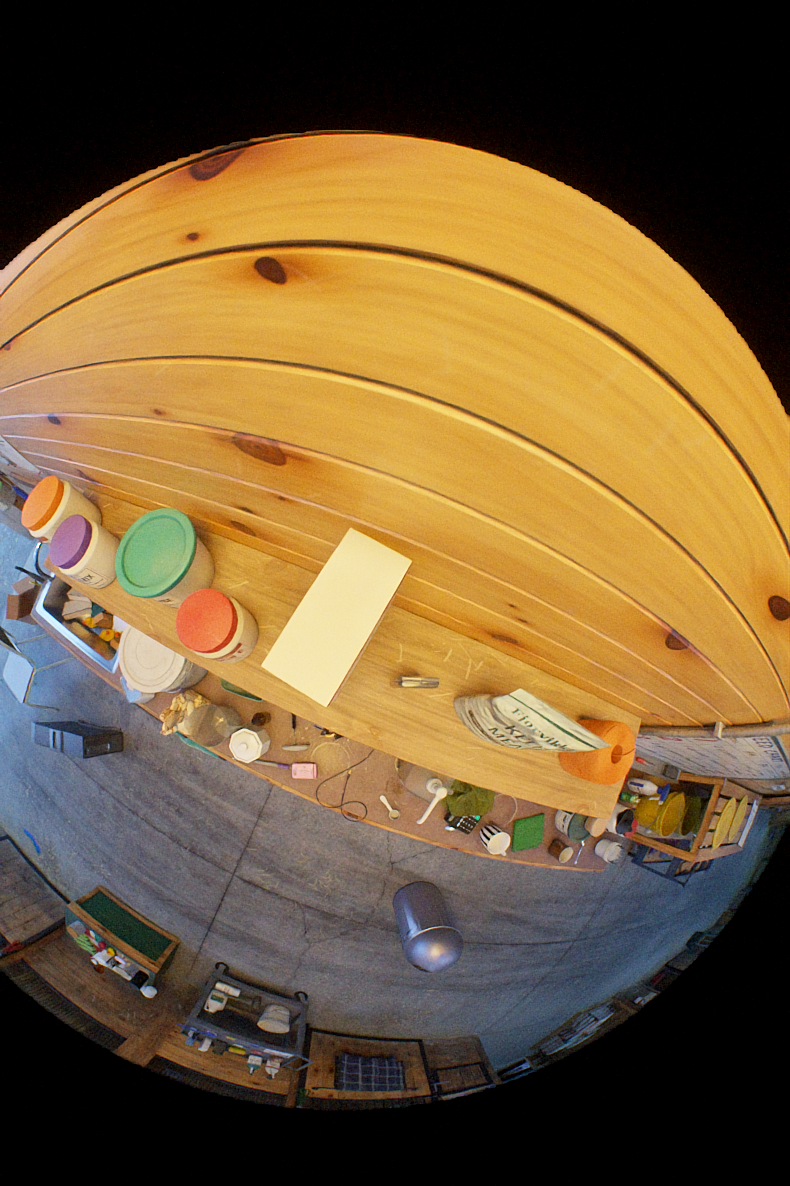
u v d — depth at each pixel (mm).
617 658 325
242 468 312
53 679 2076
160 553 441
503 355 106
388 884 1755
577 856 988
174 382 201
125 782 1907
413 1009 1367
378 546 324
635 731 474
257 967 1537
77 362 179
